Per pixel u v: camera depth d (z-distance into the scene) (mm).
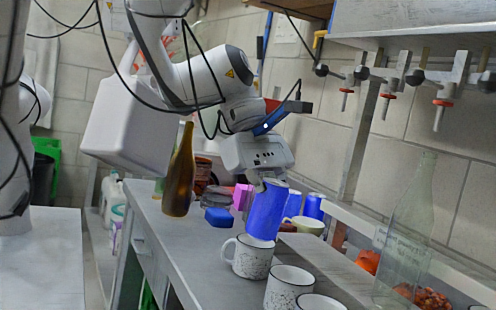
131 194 1452
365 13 945
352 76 998
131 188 1494
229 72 817
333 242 1214
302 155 1699
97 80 2940
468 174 1040
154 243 1124
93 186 2994
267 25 2051
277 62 1969
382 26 892
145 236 1366
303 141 1704
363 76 840
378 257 1162
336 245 1221
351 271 956
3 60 478
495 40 717
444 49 890
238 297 866
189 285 876
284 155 946
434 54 977
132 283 1614
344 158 1465
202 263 994
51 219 1274
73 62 2857
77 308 850
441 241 1087
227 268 993
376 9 915
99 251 2360
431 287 1066
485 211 991
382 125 1320
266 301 824
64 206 3033
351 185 1196
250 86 897
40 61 2697
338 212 1095
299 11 1580
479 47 800
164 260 1028
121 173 3142
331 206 1123
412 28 819
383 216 1275
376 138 1337
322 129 1598
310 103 844
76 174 3019
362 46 1067
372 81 1148
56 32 2723
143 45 741
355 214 1078
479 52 849
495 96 1000
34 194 2232
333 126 1540
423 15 796
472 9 705
